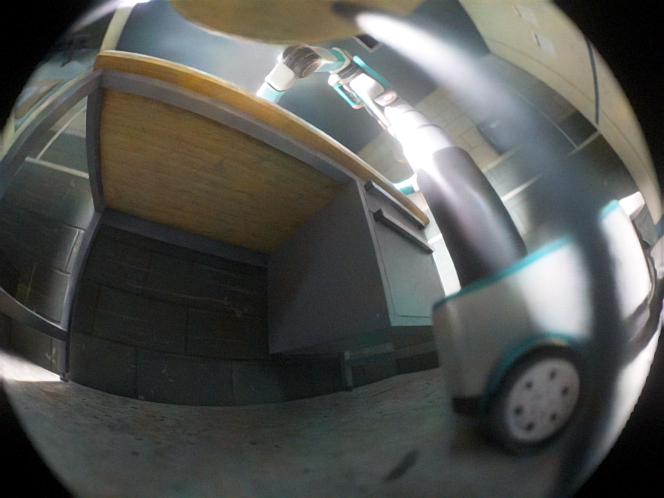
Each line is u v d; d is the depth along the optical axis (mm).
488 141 1132
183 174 554
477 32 828
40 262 288
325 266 644
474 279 298
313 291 661
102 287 510
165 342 621
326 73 1505
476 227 303
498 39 681
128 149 405
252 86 1527
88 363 359
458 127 1379
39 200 291
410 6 108
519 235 268
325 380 1007
